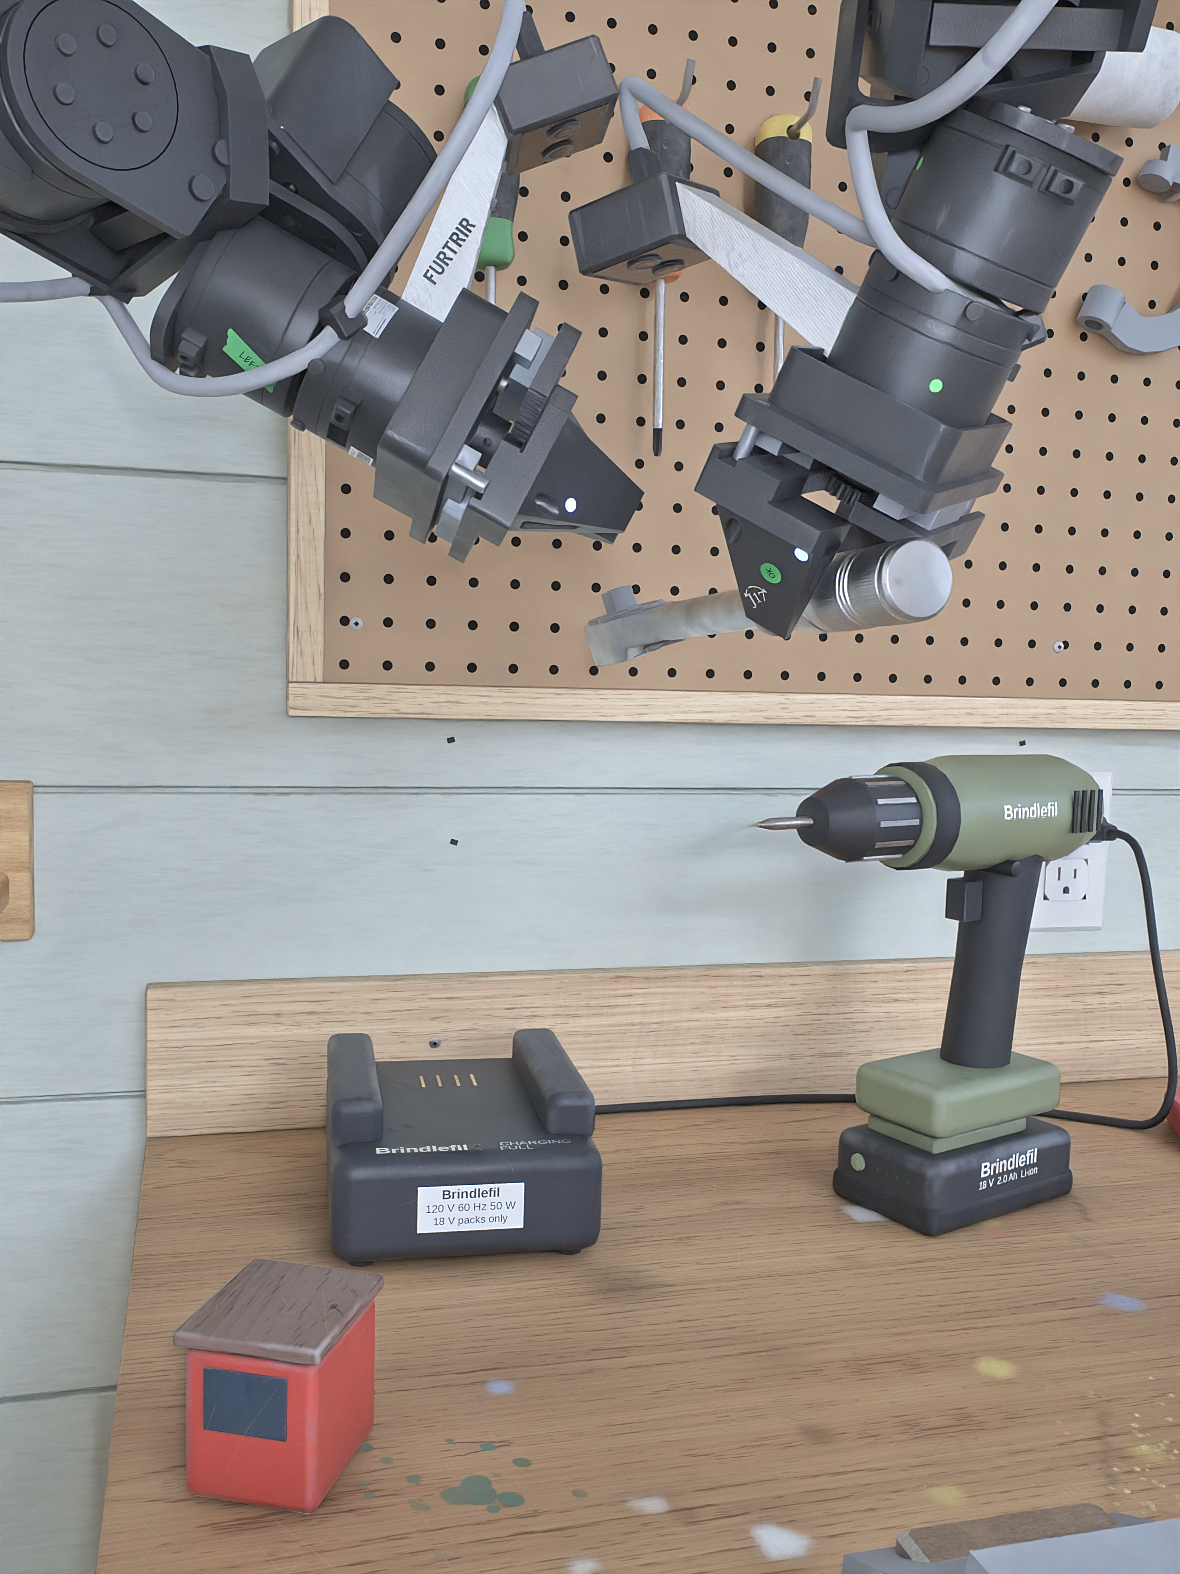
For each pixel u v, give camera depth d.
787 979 0.930
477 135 0.494
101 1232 0.852
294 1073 0.850
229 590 0.833
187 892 0.844
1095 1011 0.995
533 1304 0.633
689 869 0.927
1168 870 1.025
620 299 0.852
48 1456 0.857
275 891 0.858
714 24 0.850
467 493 0.507
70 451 0.803
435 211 0.819
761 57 0.860
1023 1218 0.748
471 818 0.885
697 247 0.504
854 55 0.427
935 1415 0.548
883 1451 0.522
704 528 0.881
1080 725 0.961
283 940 0.862
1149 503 0.962
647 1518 0.477
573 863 0.906
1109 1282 0.672
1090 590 0.957
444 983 0.869
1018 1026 0.979
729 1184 0.785
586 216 0.502
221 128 0.447
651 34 0.841
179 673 0.831
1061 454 0.941
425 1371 0.571
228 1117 0.842
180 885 0.843
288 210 0.492
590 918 0.913
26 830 0.797
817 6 0.866
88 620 0.814
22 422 0.795
